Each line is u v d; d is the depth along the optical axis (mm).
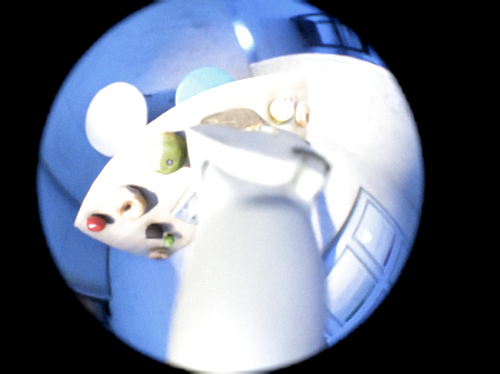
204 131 63
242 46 520
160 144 138
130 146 150
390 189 183
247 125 201
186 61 474
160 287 320
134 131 317
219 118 177
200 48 435
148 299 264
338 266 192
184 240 404
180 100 351
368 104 180
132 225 235
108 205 167
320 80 356
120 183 169
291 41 529
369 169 329
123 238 233
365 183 310
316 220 348
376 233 156
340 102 345
